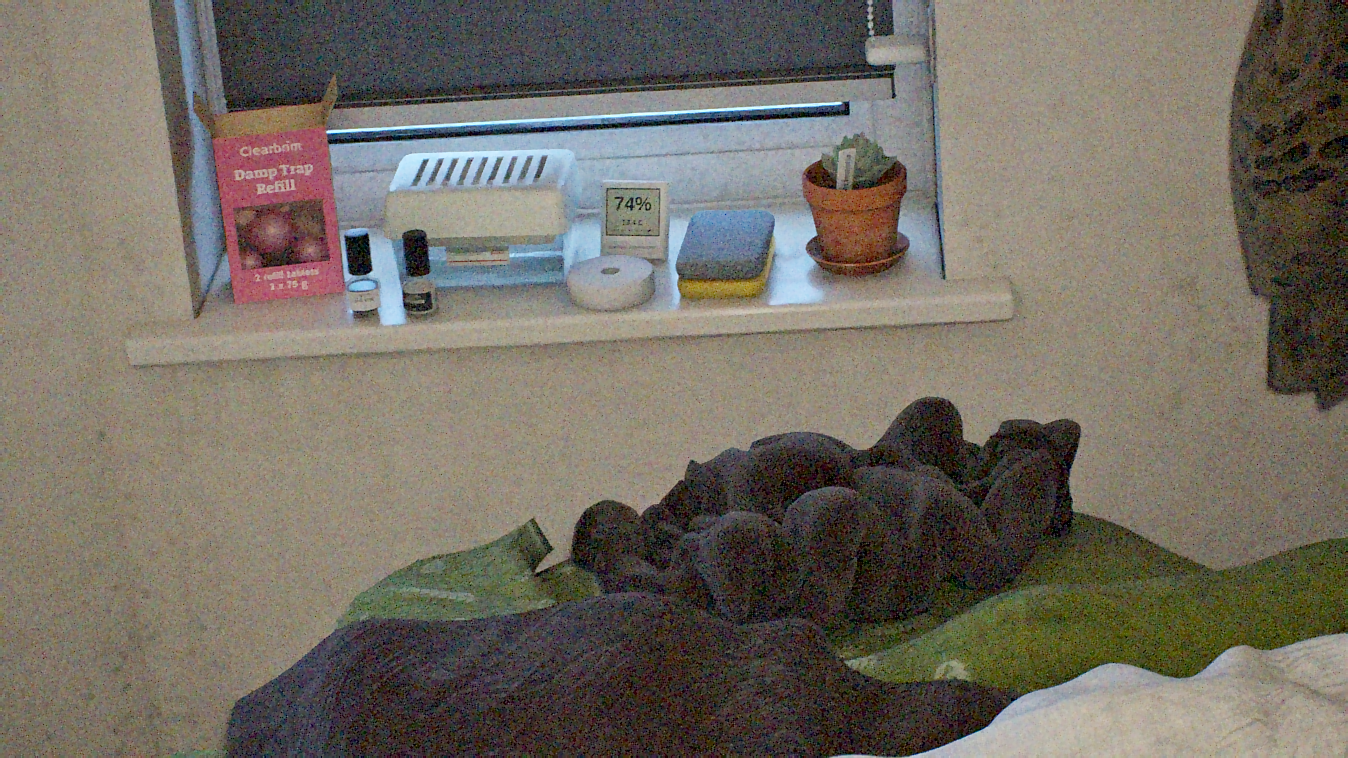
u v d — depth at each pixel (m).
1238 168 2.252
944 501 2.233
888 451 2.346
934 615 2.276
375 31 2.671
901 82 2.730
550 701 2.015
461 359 2.659
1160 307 2.621
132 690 2.782
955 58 2.541
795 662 2.029
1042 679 2.065
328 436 2.691
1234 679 1.766
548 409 2.675
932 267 2.633
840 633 2.259
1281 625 2.136
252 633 2.769
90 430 2.682
